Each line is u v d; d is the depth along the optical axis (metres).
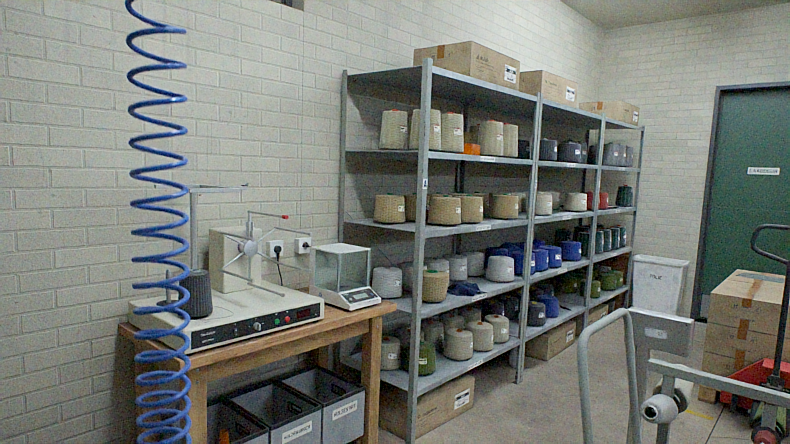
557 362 3.902
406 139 2.698
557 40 4.736
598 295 4.651
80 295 1.910
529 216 3.331
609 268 5.436
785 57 4.546
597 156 4.218
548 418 3.005
